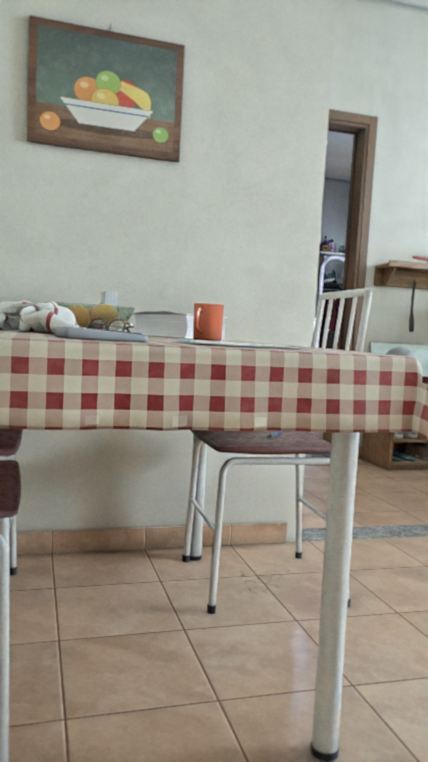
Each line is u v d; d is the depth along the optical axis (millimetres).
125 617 1727
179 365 981
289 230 2316
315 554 2304
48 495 2156
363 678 1490
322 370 1048
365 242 4042
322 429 1045
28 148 2045
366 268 4061
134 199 2151
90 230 2120
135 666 1485
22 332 1361
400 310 4167
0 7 1989
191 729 1267
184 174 2191
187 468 2285
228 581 2011
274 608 1835
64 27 2028
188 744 1222
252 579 2038
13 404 914
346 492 1162
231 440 1843
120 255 2154
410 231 4137
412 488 3421
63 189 2085
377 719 1336
